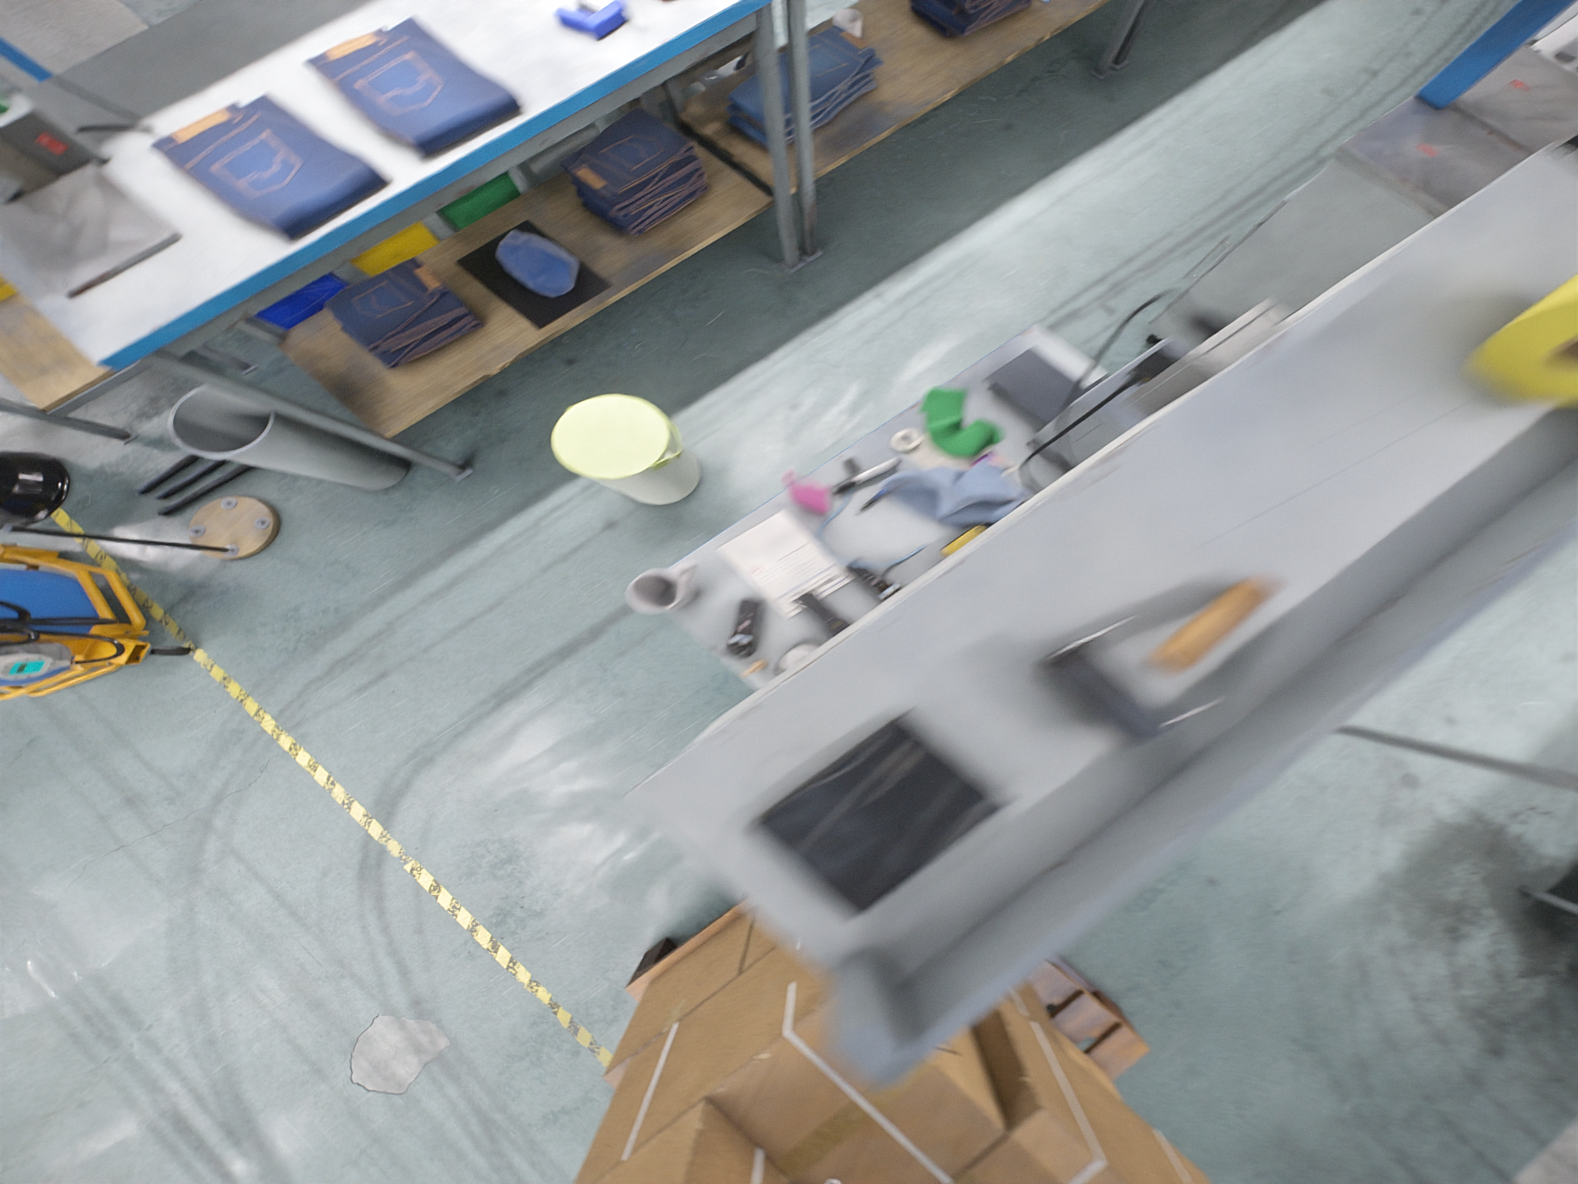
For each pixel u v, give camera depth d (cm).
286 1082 136.3
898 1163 77.2
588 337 169.4
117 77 90.6
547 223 151.0
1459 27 187.2
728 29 98.4
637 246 149.7
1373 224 105.4
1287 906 142.0
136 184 87.2
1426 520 31.4
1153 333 161.8
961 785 28.0
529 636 154.3
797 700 29.9
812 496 69.4
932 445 79.1
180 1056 137.4
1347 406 32.6
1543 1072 135.5
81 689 152.4
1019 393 77.3
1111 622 30.6
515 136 90.0
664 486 143.0
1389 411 32.6
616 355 168.4
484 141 88.3
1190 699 29.9
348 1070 136.6
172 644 154.4
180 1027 138.4
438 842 145.4
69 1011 139.1
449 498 161.1
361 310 133.3
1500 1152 132.7
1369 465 32.0
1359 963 139.7
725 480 161.6
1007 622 30.6
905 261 173.3
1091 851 27.6
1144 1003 138.4
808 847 27.6
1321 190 106.5
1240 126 181.0
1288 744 25.7
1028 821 28.9
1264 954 140.1
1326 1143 133.2
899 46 160.3
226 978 140.2
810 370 167.3
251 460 125.7
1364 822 145.2
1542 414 32.5
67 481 161.8
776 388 166.4
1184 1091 135.2
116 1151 134.0
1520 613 154.2
